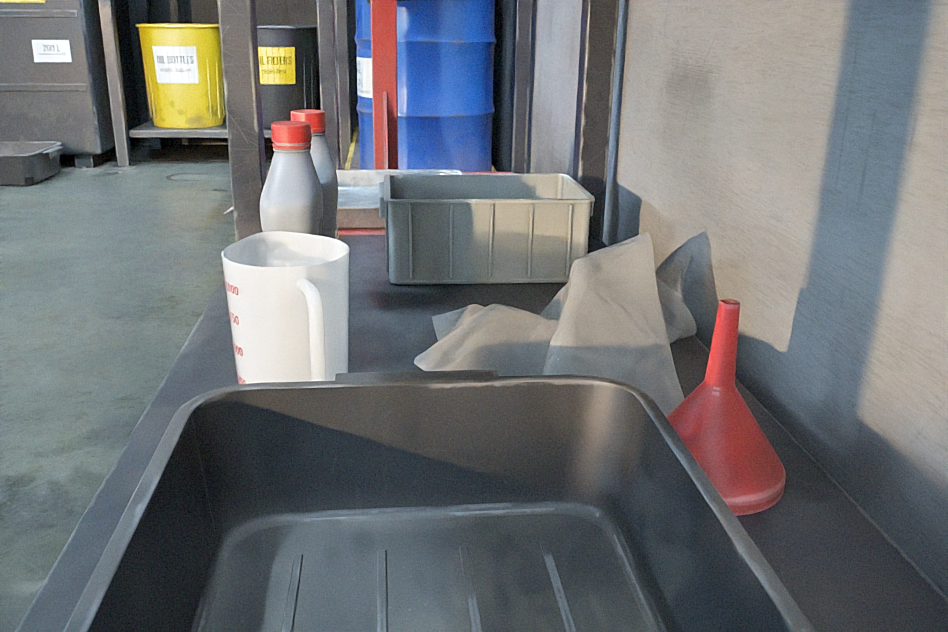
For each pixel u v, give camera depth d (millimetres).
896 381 644
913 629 509
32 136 2859
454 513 610
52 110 2837
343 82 2940
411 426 595
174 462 494
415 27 2114
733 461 628
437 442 600
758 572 393
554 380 599
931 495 603
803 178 783
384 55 1935
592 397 602
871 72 669
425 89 2166
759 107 872
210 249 1959
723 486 623
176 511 485
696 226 1058
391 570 548
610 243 1467
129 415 1150
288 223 837
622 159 1382
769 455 647
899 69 632
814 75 758
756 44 876
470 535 587
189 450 527
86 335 1429
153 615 426
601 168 1380
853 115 696
